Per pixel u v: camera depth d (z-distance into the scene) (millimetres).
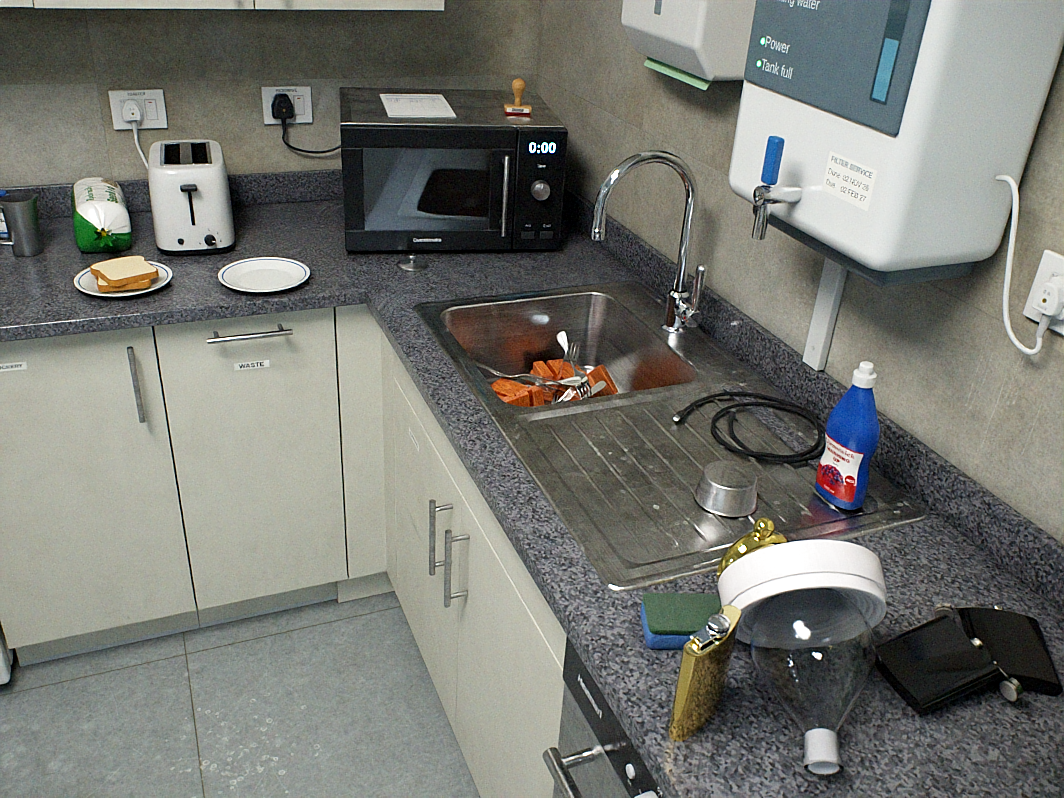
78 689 2158
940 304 1347
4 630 2074
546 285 2047
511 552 1447
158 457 2015
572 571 1225
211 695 2165
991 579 1260
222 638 2322
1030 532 1235
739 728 1015
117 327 1809
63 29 2074
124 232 2045
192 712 2120
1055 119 1139
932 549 1310
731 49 1612
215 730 2081
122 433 1958
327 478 2203
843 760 986
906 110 1079
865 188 1153
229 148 2325
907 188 1114
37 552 2015
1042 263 1171
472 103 2230
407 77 2406
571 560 1244
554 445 1494
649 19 1711
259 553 2232
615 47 2112
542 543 1271
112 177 2256
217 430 2037
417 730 2112
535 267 2134
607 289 2041
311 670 2248
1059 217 1153
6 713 2088
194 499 2097
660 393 1650
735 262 1800
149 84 2190
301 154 2398
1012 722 1045
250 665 2251
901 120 1086
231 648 2295
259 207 2378
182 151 2096
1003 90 1093
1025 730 1036
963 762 993
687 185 1730
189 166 2007
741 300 1800
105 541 2063
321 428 2132
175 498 2077
